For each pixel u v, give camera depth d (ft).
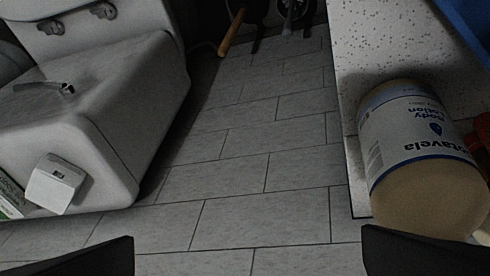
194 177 1.881
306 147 1.794
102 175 1.575
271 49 3.055
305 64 2.597
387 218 0.681
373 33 0.837
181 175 1.933
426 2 0.774
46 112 1.594
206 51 3.555
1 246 1.913
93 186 1.641
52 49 2.613
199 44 3.043
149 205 1.804
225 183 1.759
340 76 0.928
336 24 0.833
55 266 0.202
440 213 0.608
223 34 3.688
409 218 0.638
